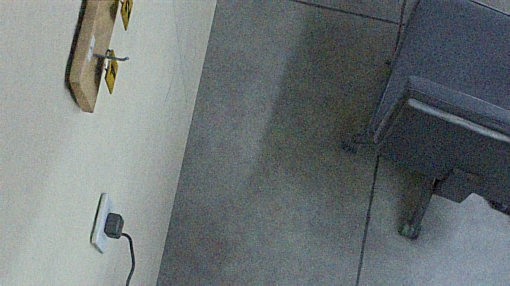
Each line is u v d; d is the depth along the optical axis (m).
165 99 1.781
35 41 0.828
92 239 1.269
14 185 0.850
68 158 1.049
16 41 0.773
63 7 0.902
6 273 0.880
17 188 0.862
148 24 1.418
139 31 1.351
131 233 1.669
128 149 1.456
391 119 1.704
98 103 1.157
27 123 0.854
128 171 1.498
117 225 1.300
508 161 1.606
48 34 0.867
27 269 0.959
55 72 0.919
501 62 1.997
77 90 0.975
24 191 0.888
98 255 1.368
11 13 0.745
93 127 1.154
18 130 0.829
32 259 0.972
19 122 0.827
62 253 1.115
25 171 0.878
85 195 1.186
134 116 1.453
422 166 1.848
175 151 2.127
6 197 0.832
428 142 1.669
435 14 1.989
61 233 1.088
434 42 1.973
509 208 2.385
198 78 2.329
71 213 1.122
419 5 2.003
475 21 1.994
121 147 1.388
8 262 0.880
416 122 1.578
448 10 1.995
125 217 1.561
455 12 1.995
